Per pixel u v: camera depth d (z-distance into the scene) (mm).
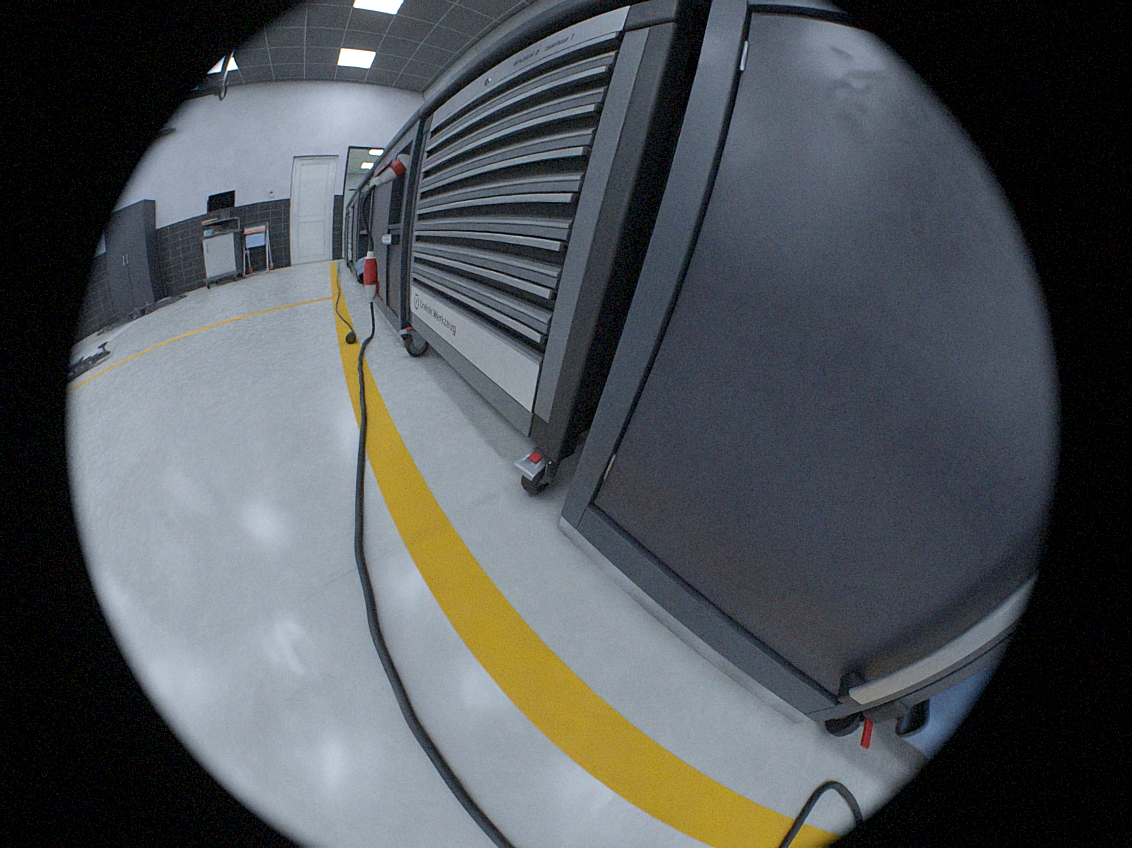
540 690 282
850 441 167
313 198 2814
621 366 321
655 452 334
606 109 212
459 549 447
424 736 181
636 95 178
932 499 103
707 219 204
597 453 391
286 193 2316
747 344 221
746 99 113
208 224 1226
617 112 206
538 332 428
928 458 106
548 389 453
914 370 109
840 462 177
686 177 189
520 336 491
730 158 159
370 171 1087
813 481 201
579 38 158
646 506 368
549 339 417
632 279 412
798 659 219
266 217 2288
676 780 164
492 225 428
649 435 334
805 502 209
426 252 668
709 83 118
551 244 346
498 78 279
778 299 187
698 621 332
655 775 175
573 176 283
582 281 342
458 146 431
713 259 216
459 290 574
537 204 366
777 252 171
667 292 252
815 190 122
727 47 78
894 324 114
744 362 229
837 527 184
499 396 568
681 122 248
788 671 223
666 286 251
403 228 761
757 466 243
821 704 171
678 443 308
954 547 76
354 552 365
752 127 128
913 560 114
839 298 146
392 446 603
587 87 219
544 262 379
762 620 262
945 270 60
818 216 131
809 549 210
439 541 449
